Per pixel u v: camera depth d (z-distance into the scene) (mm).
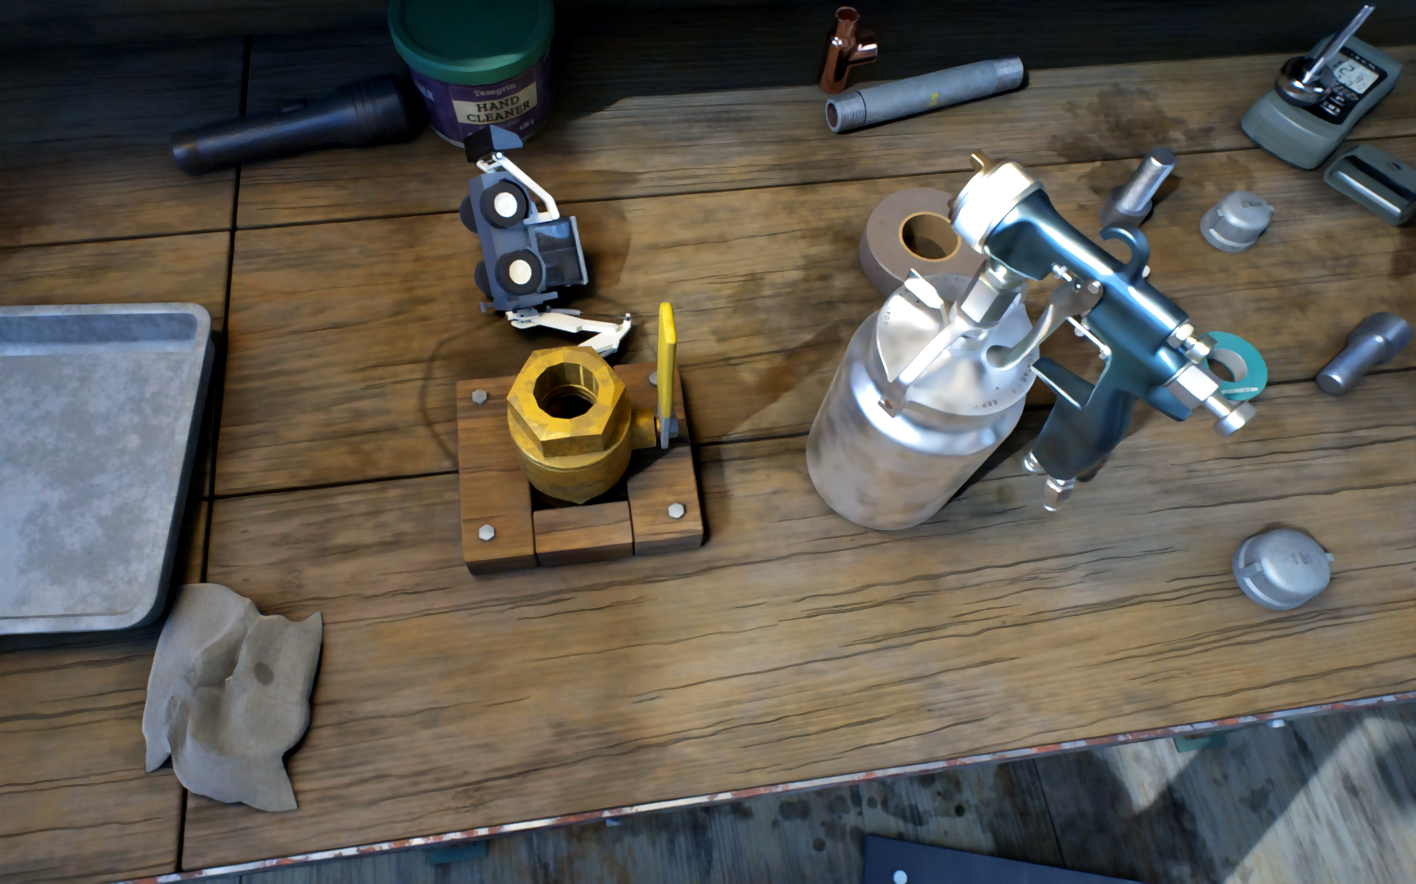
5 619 486
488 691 514
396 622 529
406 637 525
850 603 546
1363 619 556
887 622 542
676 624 536
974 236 370
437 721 506
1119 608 552
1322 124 690
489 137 557
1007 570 559
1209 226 669
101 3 681
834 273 649
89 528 541
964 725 518
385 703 509
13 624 485
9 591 523
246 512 554
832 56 693
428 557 546
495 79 615
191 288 620
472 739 503
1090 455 409
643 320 625
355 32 732
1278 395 622
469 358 606
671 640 531
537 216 587
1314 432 610
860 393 466
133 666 512
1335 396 623
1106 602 553
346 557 544
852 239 663
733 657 529
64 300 612
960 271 624
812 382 610
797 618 540
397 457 573
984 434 457
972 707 522
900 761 508
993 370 440
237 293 621
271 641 501
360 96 645
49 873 467
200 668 476
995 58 715
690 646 530
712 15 758
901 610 545
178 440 534
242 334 607
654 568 550
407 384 596
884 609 545
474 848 1292
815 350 621
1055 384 404
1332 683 538
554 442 470
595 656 526
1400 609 559
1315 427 612
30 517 543
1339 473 598
